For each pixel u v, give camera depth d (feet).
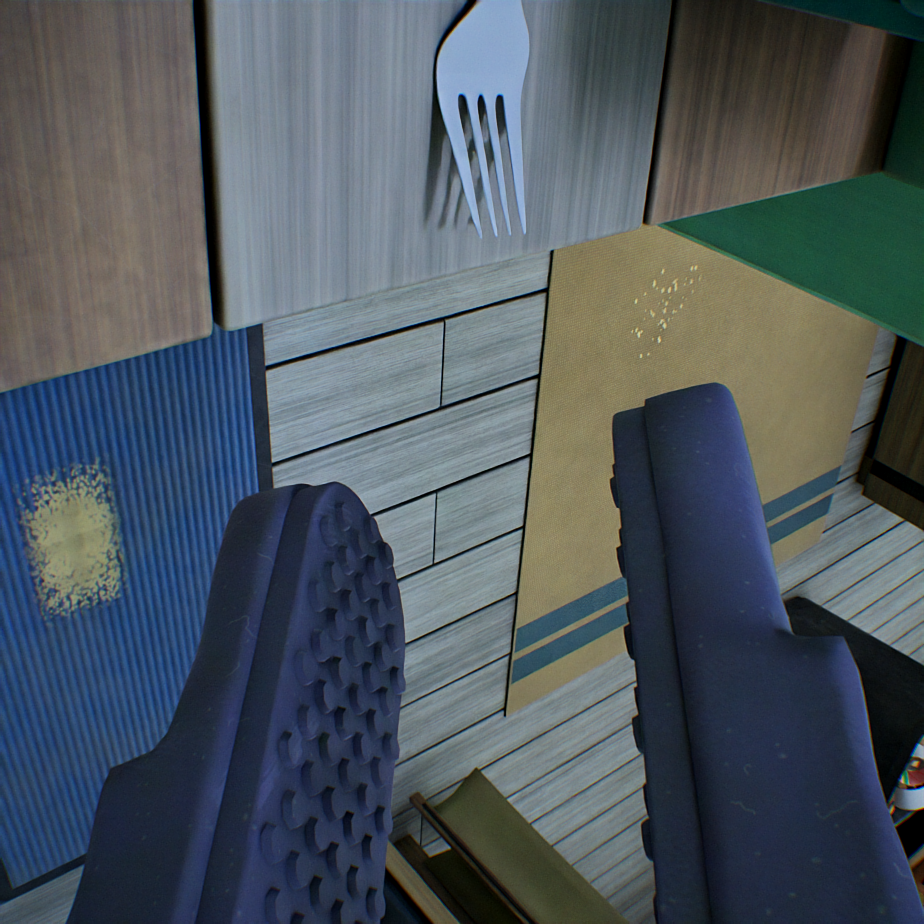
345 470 4.972
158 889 0.245
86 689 4.560
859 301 1.714
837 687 0.227
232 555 0.332
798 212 1.757
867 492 8.482
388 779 0.342
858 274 1.700
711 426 0.304
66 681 4.471
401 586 5.608
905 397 7.943
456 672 6.283
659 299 5.824
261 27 0.757
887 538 9.624
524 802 7.573
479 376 5.243
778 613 0.253
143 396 4.082
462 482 5.538
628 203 1.090
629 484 0.298
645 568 0.273
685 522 0.279
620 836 8.943
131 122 0.730
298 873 0.264
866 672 7.936
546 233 1.036
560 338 5.460
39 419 3.844
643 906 10.119
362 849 0.309
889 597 10.392
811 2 0.863
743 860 0.204
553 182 1.011
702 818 0.215
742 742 0.224
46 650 4.332
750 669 0.236
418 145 0.893
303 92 0.803
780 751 0.220
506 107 0.920
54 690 4.452
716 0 1.033
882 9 0.815
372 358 4.758
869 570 9.704
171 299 0.815
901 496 8.230
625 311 5.688
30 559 4.088
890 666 8.055
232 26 0.743
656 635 0.256
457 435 5.341
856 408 7.954
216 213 0.810
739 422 0.315
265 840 0.255
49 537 4.096
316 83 0.806
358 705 0.328
